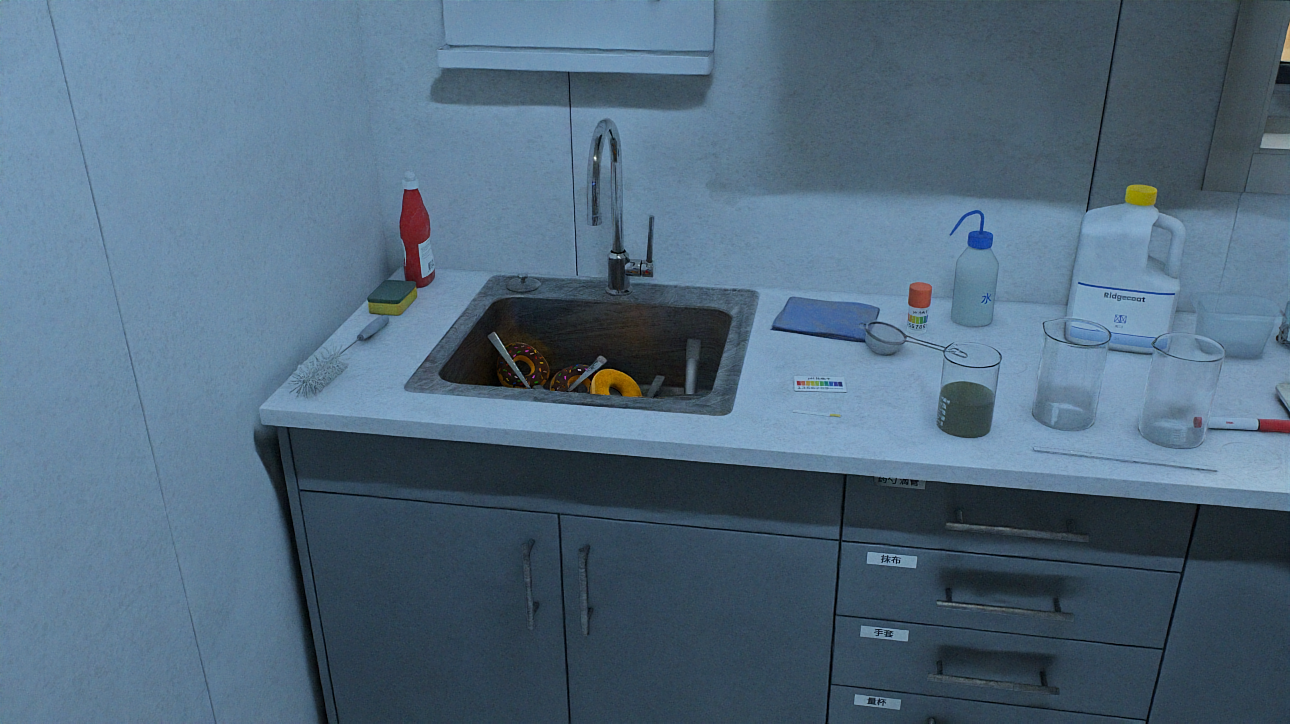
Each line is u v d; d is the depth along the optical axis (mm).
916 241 2164
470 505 1897
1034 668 1833
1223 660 1764
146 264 1567
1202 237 2066
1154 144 2011
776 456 1701
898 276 2201
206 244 1710
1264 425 1722
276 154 1897
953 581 1789
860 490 1747
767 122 2116
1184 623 1747
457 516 1907
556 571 1920
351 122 2169
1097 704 1841
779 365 1947
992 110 2035
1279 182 1994
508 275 2312
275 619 2008
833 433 1740
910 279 2199
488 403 1838
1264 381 1875
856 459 1679
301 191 1992
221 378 1777
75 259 1422
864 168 2121
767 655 1918
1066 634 1794
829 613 1858
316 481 1928
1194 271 2095
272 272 1912
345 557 1989
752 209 2194
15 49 1297
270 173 1882
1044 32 1963
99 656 1525
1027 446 1700
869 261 2198
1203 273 2094
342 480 1917
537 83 2162
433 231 2336
